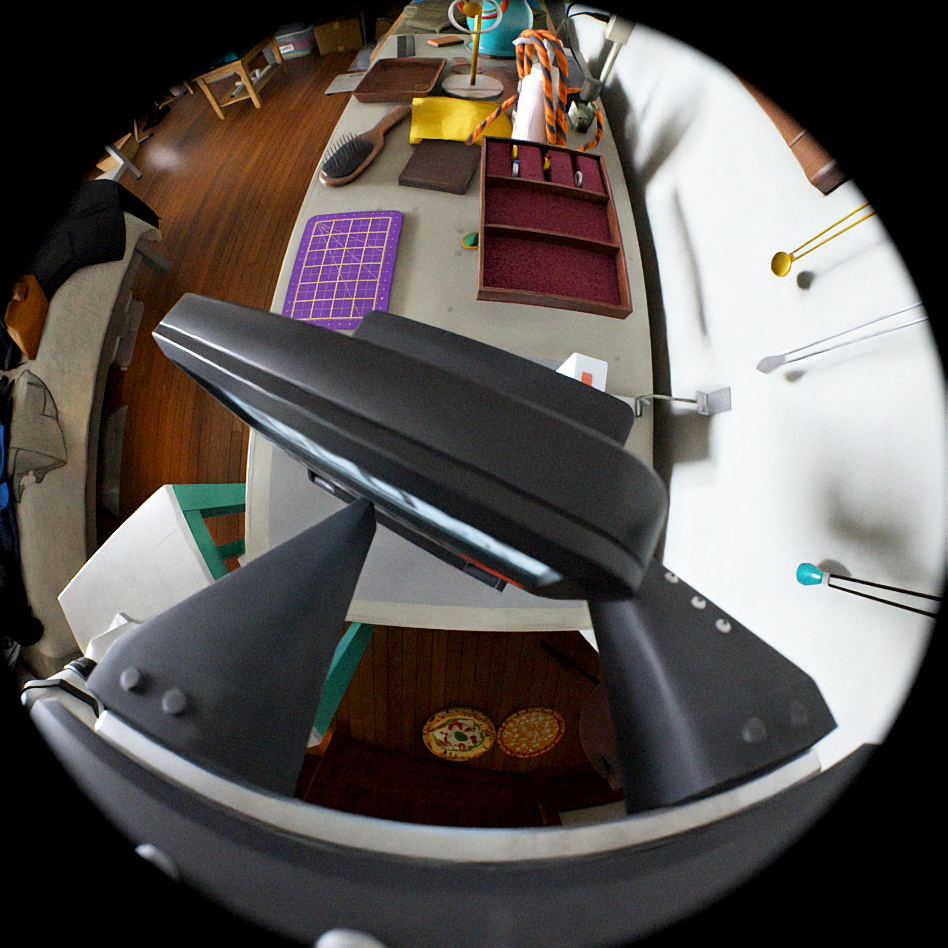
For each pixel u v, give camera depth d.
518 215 0.292
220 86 1.108
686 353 0.343
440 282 0.362
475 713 1.211
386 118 0.337
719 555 0.282
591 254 0.296
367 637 0.678
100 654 0.243
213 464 1.179
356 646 0.610
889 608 0.094
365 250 0.354
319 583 0.066
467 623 0.366
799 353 0.181
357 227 0.353
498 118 0.342
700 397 0.306
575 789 1.094
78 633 0.322
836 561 0.147
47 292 0.499
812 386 0.172
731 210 0.218
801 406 0.186
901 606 0.074
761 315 0.217
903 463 0.096
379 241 0.355
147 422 1.157
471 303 0.364
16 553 0.515
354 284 0.354
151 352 1.153
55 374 0.630
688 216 0.291
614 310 0.285
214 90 1.106
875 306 0.099
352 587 0.085
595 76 0.405
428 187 0.355
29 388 0.531
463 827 0.869
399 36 0.347
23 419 0.526
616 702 0.059
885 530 0.108
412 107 0.356
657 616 0.058
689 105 0.204
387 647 1.217
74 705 0.159
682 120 0.231
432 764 1.180
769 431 0.224
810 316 0.162
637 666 0.054
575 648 1.250
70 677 0.180
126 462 1.152
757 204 0.181
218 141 1.138
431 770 1.141
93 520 0.937
